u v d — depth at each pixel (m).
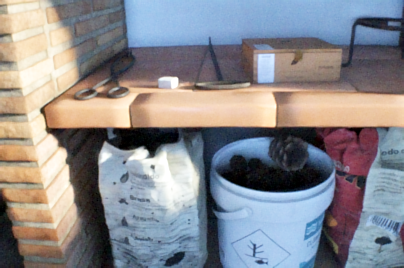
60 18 0.700
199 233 0.808
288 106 0.598
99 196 0.940
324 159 0.889
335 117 0.597
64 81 0.729
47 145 0.660
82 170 0.824
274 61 0.698
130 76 0.811
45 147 0.653
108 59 1.008
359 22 0.782
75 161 0.785
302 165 0.852
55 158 0.690
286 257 0.816
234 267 0.882
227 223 0.845
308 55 0.695
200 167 0.803
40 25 0.625
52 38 0.672
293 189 0.883
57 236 0.696
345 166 0.848
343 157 0.843
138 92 0.693
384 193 0.831
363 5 1.067
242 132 1.269
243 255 0.843
